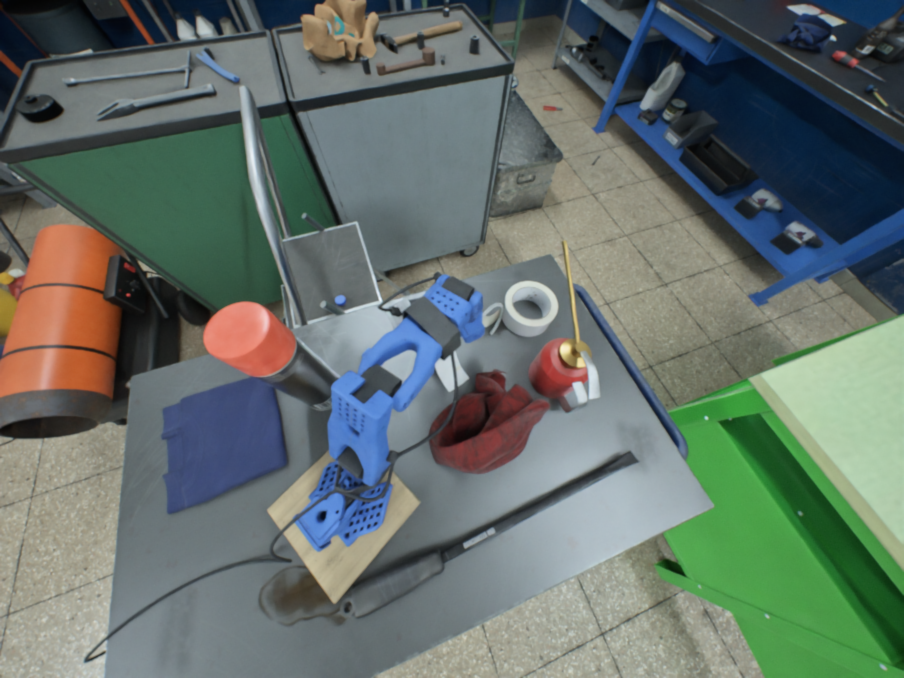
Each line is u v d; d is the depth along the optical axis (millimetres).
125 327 1293
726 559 823
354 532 391
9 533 1169
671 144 2008
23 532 1171
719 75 1968
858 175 1559
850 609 579
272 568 396
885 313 1605
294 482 440
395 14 1048
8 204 1918
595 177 2116
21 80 829
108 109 787
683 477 451
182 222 983
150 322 1307
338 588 375
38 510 1203
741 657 1047
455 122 1010
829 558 610
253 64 910
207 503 427
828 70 1219
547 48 2913
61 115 785
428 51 900
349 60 930
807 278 1575
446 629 373
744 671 1032
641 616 1090
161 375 506
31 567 1125
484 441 401
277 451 444
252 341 279
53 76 864
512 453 430
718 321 1627
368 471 294
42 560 1134
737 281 1744
